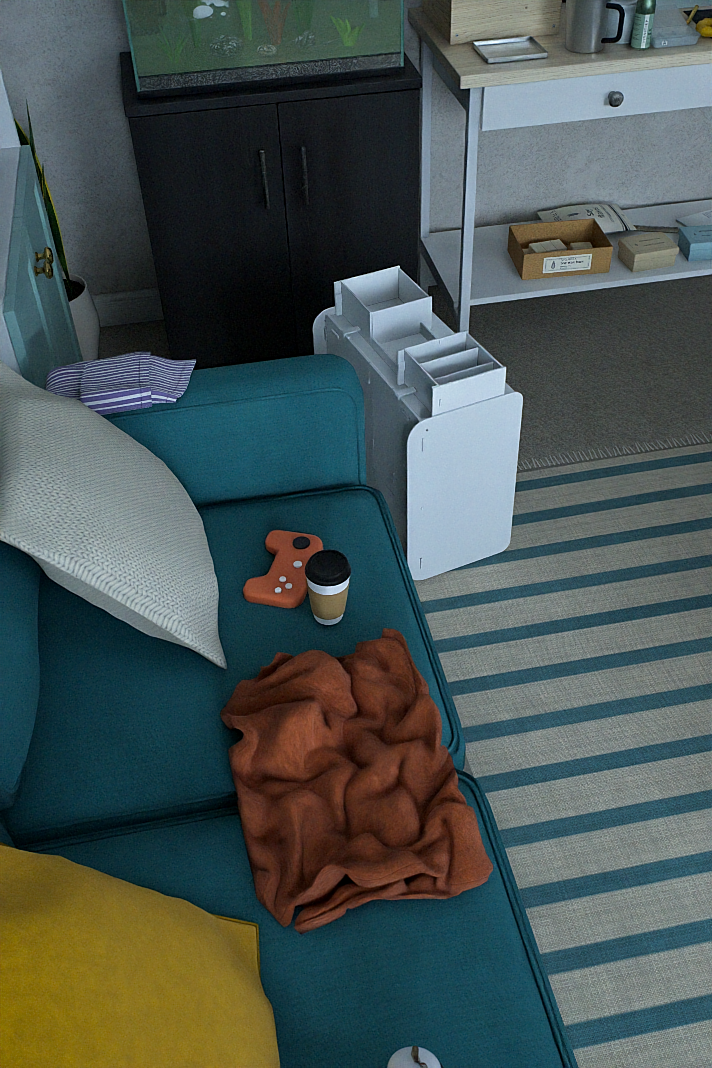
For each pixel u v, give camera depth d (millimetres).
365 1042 1083
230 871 1228
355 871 1153
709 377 2732
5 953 854
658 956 1593
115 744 1383
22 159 2125
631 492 2396
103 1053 840
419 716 1318
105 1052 842
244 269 2568
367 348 2141
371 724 1334
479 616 2124
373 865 1164
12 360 1733
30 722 1322
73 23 2482
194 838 1271
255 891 1198
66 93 2583
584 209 2960
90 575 1308
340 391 1712
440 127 2825
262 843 1244
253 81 2312
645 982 1565
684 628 2084
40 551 1259
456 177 2930
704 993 1550
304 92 2310
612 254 2860
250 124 2336
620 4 2297
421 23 2496
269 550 1640
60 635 1527
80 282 2741
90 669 1472
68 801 1335
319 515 1719
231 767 1316
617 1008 1538
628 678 1994
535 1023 1108
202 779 1355
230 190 2428
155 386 1658
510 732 1909
